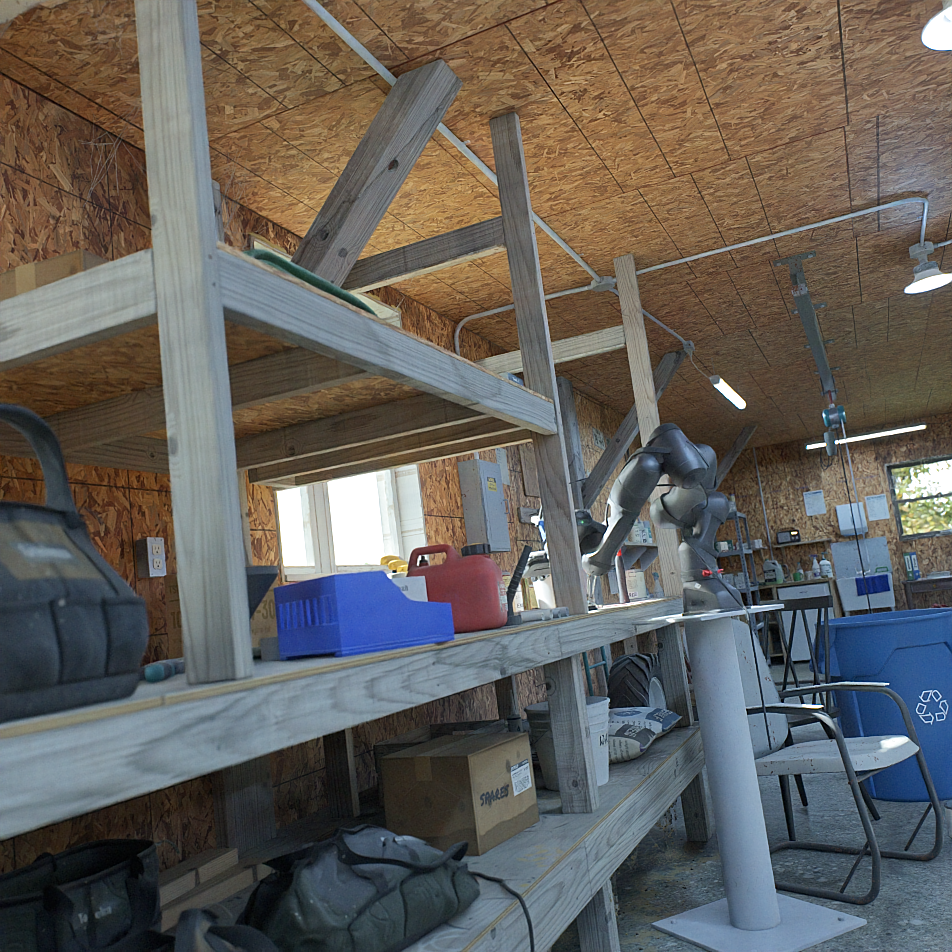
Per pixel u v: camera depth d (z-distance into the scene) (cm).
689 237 400.4
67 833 210.6
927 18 258.2
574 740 250.6
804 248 432.4
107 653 104.1
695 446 262.9
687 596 284.0
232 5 217.3
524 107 278.2
